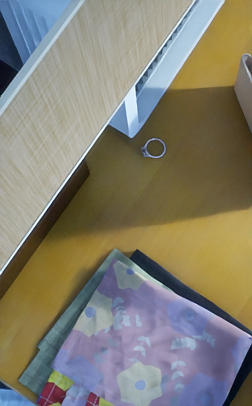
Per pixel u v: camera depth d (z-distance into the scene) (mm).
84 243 921
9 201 556
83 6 475
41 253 920
